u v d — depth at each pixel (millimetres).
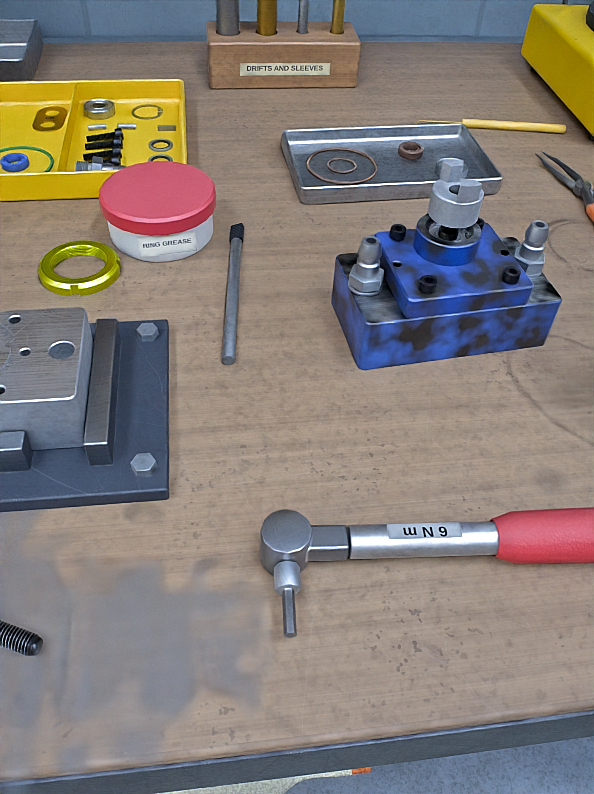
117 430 374
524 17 810
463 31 813
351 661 304
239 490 363
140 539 340
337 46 675
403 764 902
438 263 418
